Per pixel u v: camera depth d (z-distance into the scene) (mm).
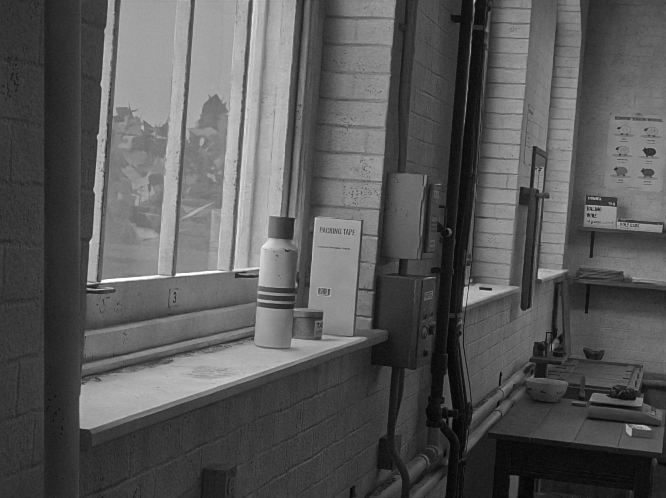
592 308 9580
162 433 2142
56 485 1556
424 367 4380
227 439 2464
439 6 4109
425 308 3609
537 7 6573
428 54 4004
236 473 2382
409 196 3564
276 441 2777
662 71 9418
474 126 4588
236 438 2515
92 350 2316
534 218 6570
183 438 2238
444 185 4457
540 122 7138
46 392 1549
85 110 1772
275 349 2906
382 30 3533
